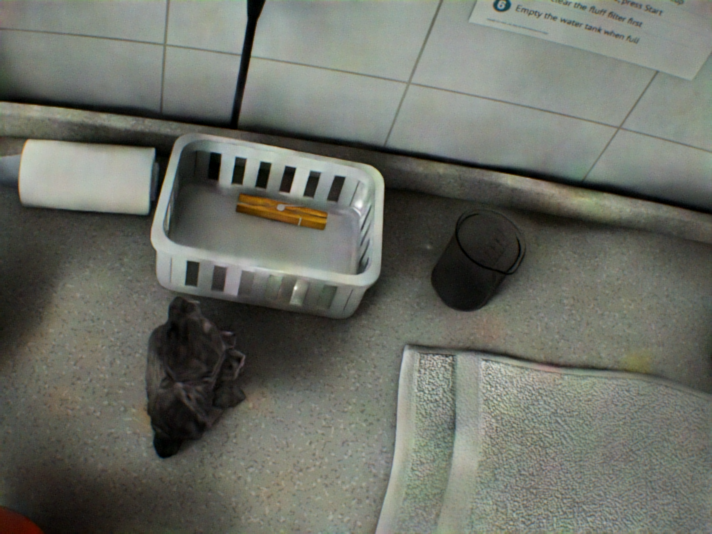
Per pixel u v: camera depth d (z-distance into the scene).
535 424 0.548
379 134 0.659
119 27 0.555
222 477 0.481
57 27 0.552
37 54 0.575
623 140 0.654
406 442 0.518
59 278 0.532
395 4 0.539
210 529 0.460
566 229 0.667
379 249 0.534
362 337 0.562
